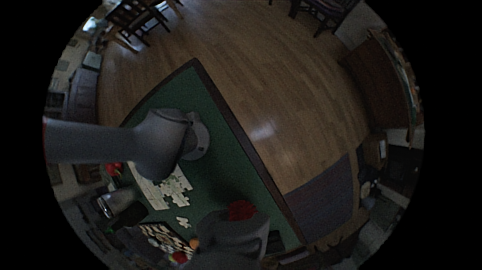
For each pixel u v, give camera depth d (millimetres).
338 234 824
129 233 759
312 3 377
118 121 1178
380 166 534
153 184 283
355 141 817
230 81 960
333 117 853
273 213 246
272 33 880
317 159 891
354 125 813
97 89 1337
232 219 186
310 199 902
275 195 243
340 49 765
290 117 912
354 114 807
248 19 897
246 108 954
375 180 710
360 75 601
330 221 859
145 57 1083
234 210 209
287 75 895
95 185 896
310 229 900
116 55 1220
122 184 316
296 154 917
